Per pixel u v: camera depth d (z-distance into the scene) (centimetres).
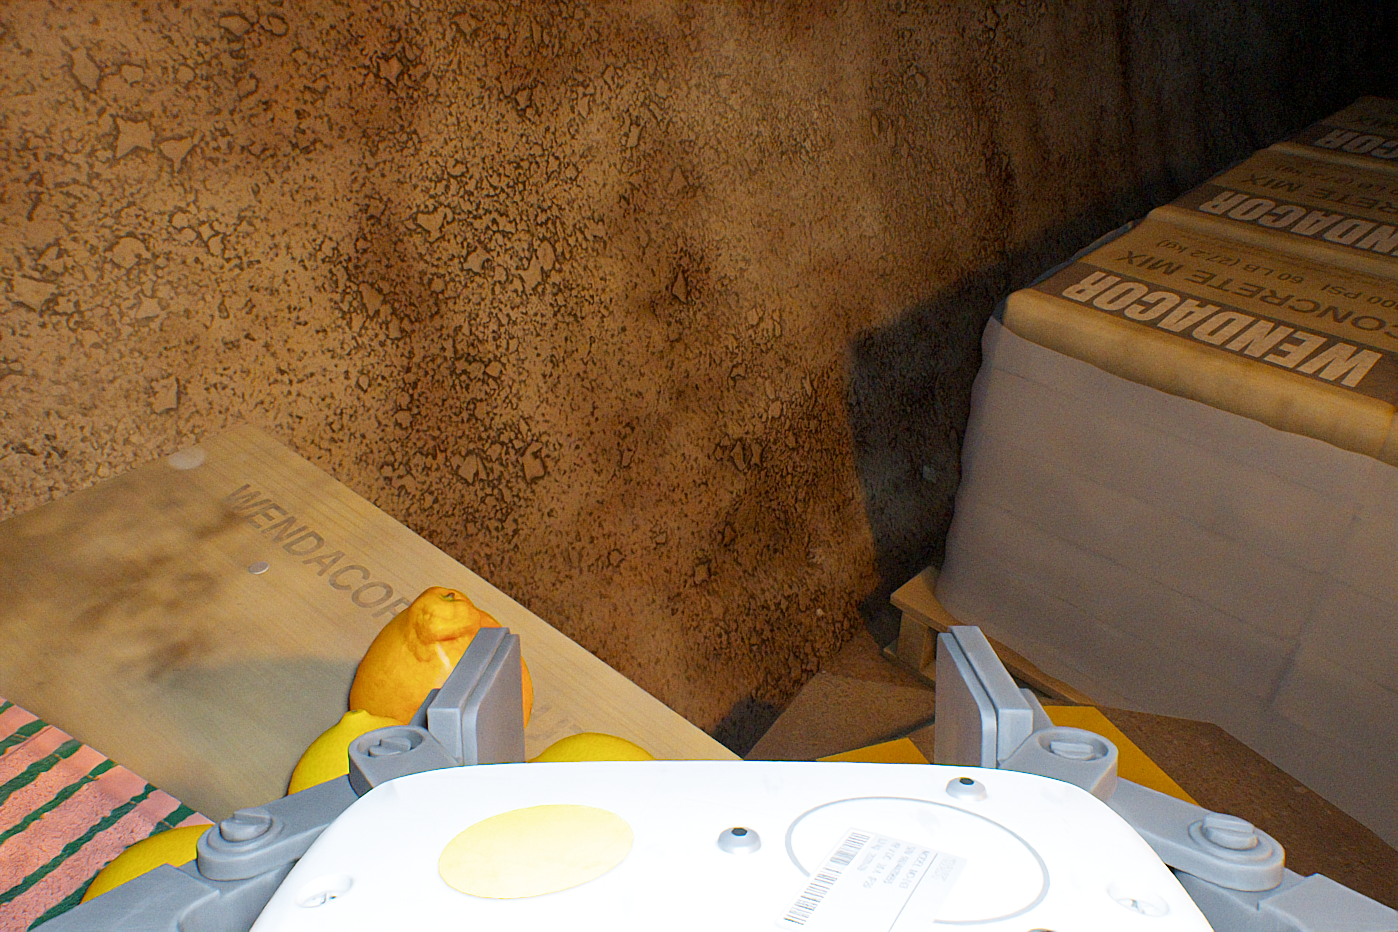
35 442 104.4
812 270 169.2
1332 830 105.5
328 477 63.1
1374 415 108.5
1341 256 137.9
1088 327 124.6
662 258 150.7
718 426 154.6
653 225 150.7
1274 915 14.0
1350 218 146.7
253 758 46.6
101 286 105.8
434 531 128.3
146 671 50.7
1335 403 110.4
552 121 139.4
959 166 197.7
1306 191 154.6
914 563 181.9
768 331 161.5
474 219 133.2
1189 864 14.8
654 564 146.2
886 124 185.0
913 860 11.6
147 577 56.0
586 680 50.0
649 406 147.2
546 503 137.9
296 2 111.4
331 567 56.6
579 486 140.9
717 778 13.8
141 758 46.7
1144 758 111.5
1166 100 255.8
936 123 193.7
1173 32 254.7
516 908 10.9
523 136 136.3
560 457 139.5
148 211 107.1
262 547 57.9
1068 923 10.8
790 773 14.0
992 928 10.5
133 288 107.6
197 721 48.3
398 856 12.2
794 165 167.2
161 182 107.1
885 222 181.5
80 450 106.0
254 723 48.1
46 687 50.0
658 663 143.7
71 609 54.1
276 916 11.5
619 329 145.2
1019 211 212.0
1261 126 280.8
